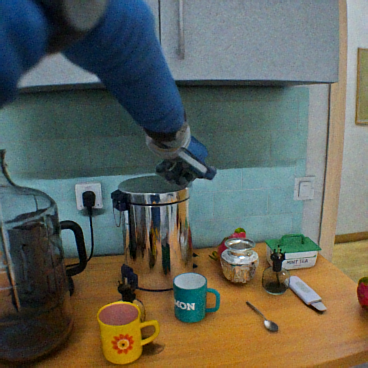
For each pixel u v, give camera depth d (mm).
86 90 1036
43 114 1032
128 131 1088
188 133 675
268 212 1235
